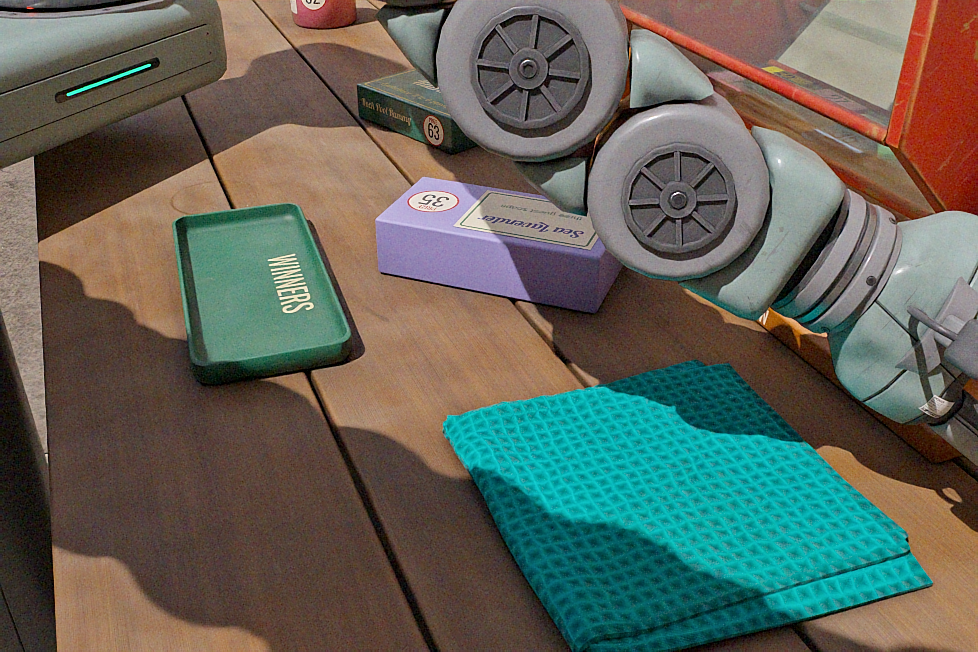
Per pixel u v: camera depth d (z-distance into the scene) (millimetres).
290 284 630
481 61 366
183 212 731
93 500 461
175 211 734
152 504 459
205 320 592
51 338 582
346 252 677
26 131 681
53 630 918
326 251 678
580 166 384
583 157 388
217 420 514
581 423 495
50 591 904
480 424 486
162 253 676
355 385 541
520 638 392
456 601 408
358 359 563
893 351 404
